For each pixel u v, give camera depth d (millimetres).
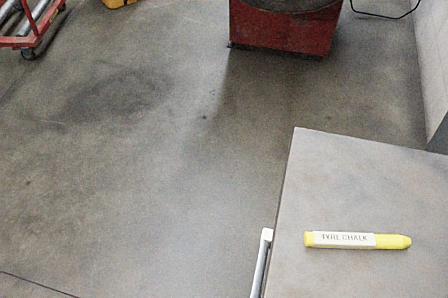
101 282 1181
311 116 1603
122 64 1832
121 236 1277
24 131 1575
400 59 1825
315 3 1263
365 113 1608
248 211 1327
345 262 329
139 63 1835
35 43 1752
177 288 1167
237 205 1342
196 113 1625
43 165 1465
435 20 1663
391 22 2017
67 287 1171
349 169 390
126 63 1836
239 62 1830
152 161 1469
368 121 1580
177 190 1385
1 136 1560
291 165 394
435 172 386
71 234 1284
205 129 1568
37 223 1310
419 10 1937
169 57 1861
